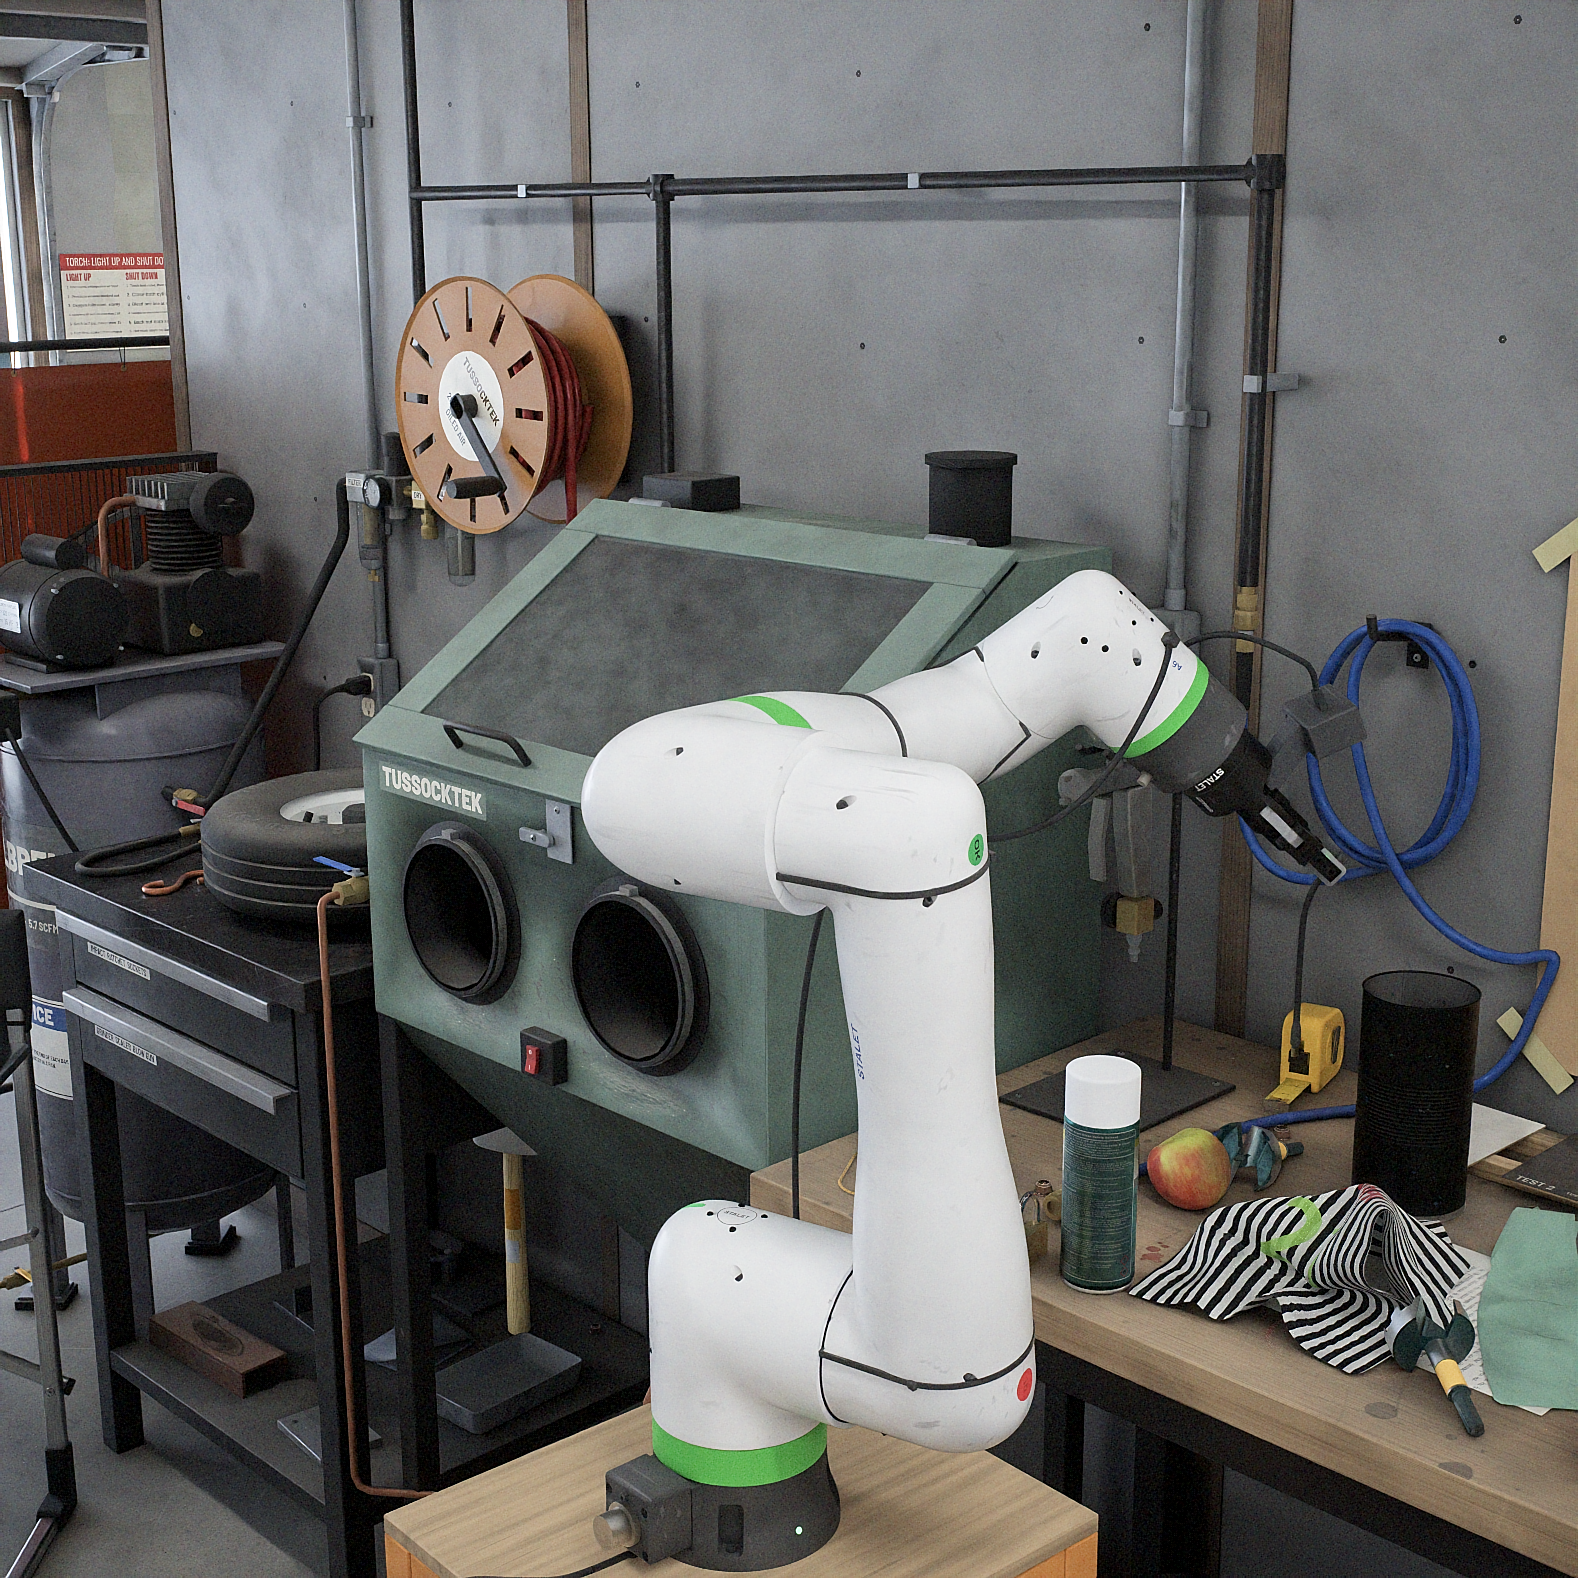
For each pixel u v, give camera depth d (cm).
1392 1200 195.3
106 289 683.2
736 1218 167.1
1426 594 216.0
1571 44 196.4
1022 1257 153.6
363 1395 279.7
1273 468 226.0
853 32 256.5
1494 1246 190.6
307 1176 272.4
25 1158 300.9
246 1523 310.5
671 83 279.7
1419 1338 167.9
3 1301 375.4
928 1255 149.6
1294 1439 165.5
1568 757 207.3
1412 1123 193.0
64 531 394.9
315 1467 292.9
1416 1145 193.4
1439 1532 161.7
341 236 337.4
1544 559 205.5
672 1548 165.6
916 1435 156.1
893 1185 149.3
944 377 255.6
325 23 330.9
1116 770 213.1
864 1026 145.9
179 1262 389.3
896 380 261.0
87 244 677.1
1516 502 207.7
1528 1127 210.5
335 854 269.7
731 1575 165.8
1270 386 218.4
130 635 350.2
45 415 388.8
